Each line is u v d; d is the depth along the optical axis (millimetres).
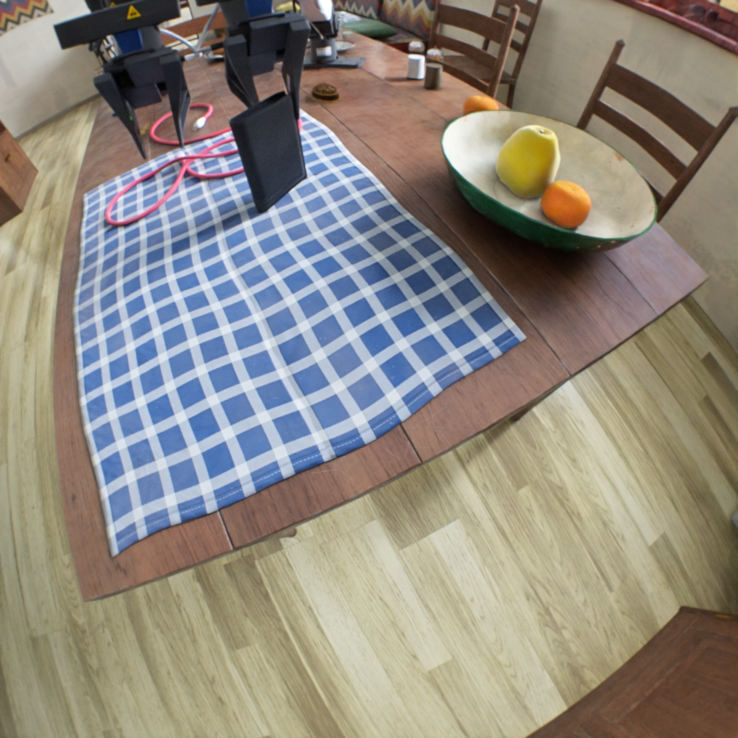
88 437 288
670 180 1076
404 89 607
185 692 684
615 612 760
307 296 357
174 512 259
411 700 692
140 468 276
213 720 649
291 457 282
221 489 269
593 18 944
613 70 621
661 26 747
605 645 717
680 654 562
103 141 595
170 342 336
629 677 614
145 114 640
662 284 364
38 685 625
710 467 931
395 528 922
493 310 344
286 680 721
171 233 414
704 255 1079
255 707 678
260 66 327
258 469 277
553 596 805
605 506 913
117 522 252
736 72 630
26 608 743
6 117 2333
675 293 358
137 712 635
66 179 1911
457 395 306
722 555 785
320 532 920
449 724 652
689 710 400
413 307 347
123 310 359
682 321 1219
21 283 1430
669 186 1094
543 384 308
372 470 278
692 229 1084
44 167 2089
